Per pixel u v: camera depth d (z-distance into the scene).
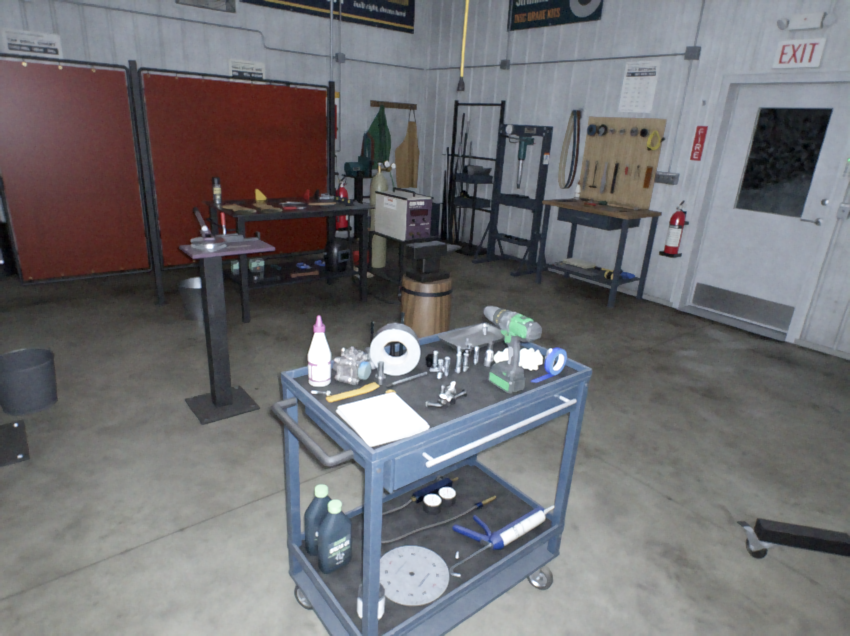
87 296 4.641
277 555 2.027
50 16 4.906
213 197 4.386
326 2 6.400
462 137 7.208
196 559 1.988
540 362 1.695
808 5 4.061
